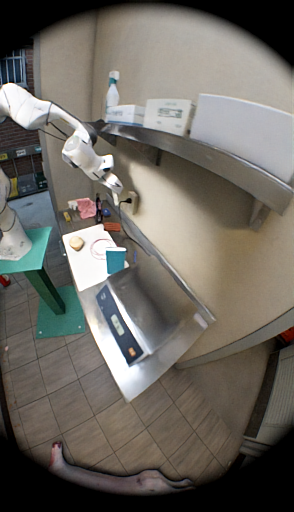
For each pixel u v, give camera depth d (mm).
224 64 229
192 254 597
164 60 357
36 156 2565
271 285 335
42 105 326
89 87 892
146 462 534
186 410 818
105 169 522
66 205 1508
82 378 892
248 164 152
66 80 755
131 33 388
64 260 1658
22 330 1003
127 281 569
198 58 271
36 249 688
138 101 556
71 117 411
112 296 533
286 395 601
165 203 647
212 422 741
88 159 455
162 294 552
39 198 2592
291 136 122
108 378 935
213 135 226
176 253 685
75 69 729
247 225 365
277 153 149
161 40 317
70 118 411
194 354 782
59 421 631
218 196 420
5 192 453
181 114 274
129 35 402
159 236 763
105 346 476
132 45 422
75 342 1075
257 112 147
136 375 423
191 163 463
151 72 427
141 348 419
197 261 583
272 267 324
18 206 2299
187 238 596
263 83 186
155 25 293
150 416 776
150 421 749
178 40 277
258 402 786
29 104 294
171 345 515
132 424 722
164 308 512
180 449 605
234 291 459
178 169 521
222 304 520
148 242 836
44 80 662
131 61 476
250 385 935
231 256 439
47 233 788
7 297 1157
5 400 578
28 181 2473
